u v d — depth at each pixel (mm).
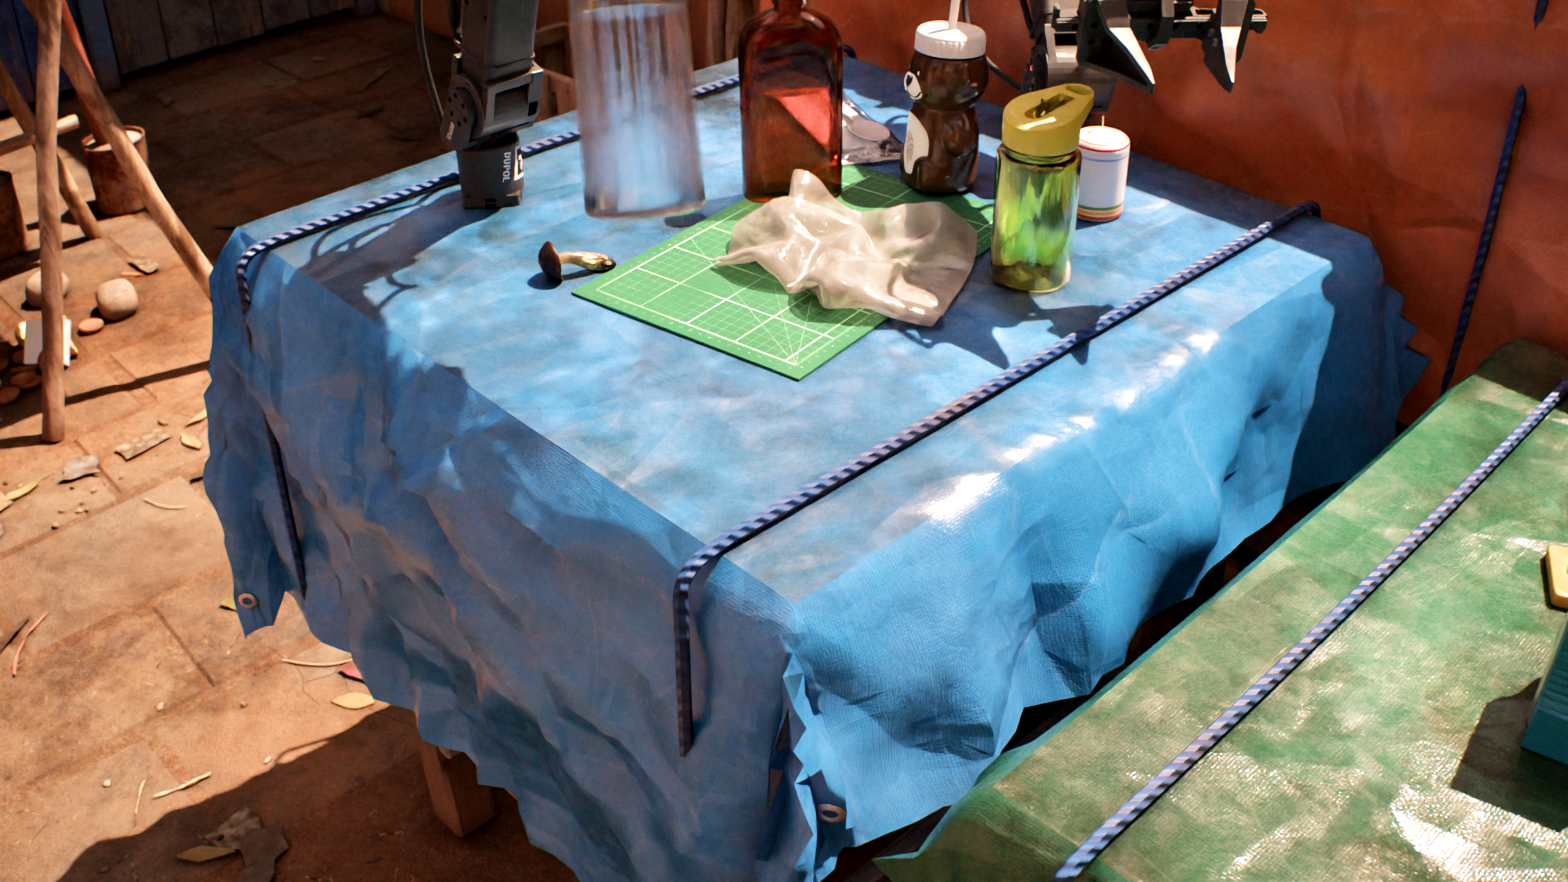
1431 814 780
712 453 1013
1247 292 1208
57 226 2331
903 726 949
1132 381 1090
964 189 1365
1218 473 1124
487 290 1218
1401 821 777
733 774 960
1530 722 808
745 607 899
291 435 1274
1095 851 758
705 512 956
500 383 1093
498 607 1113
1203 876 751
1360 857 756
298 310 1249
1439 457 1073
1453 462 1067
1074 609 1032
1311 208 1340
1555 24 1178
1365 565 966
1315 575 958
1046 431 1033
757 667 900
